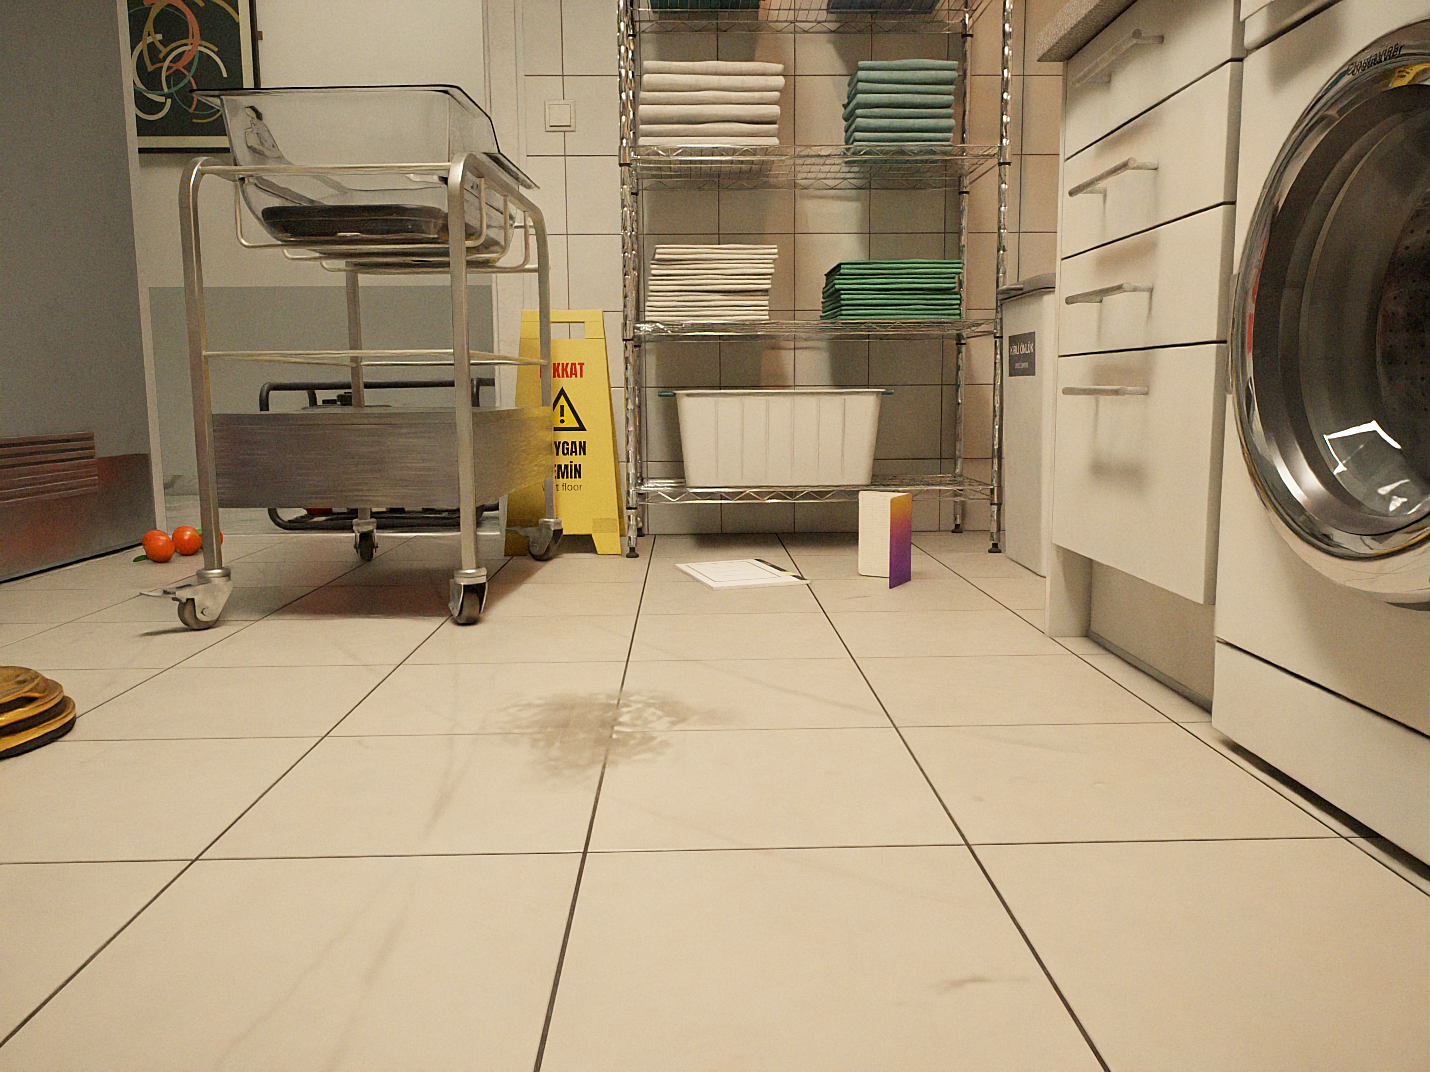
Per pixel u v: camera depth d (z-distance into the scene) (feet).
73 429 8.309
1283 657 3.447
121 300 9.037
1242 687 3.718
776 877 2.876
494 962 2.459
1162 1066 2.063
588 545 9.101
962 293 9.405
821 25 9.207
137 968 2.446
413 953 2.502
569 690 4.692
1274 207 3.208
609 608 6.455
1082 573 5.573
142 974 2.421
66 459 8.211
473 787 3.550
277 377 13.807
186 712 4.414
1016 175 9.413
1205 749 3.861
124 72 9.442
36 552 7.813
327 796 3.481
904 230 9.447
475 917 2.671
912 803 3.381
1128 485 4.565
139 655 5.388
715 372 9.560
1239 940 2.529
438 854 3.043
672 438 9.625
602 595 6.867
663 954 2.488
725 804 3.386
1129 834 3.133
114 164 8.952
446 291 13.727
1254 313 3.342
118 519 8.941
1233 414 3.462
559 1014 2.252
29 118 7.798
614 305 9.461
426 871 2.930
